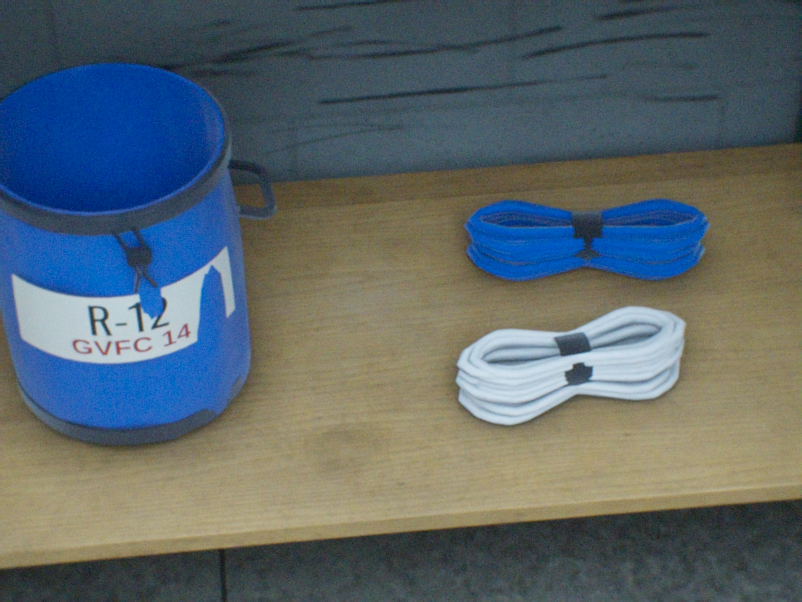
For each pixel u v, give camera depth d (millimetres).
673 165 2076
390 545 1986
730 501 1779
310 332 1908
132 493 1769
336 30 2030
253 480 1779
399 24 2033
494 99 2112
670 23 2069
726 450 1801
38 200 1812
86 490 1772
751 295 1940
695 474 1781
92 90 1765
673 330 1827
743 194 2044
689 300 1936
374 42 2043
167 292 1678
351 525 1748
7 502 1763
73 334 1694
